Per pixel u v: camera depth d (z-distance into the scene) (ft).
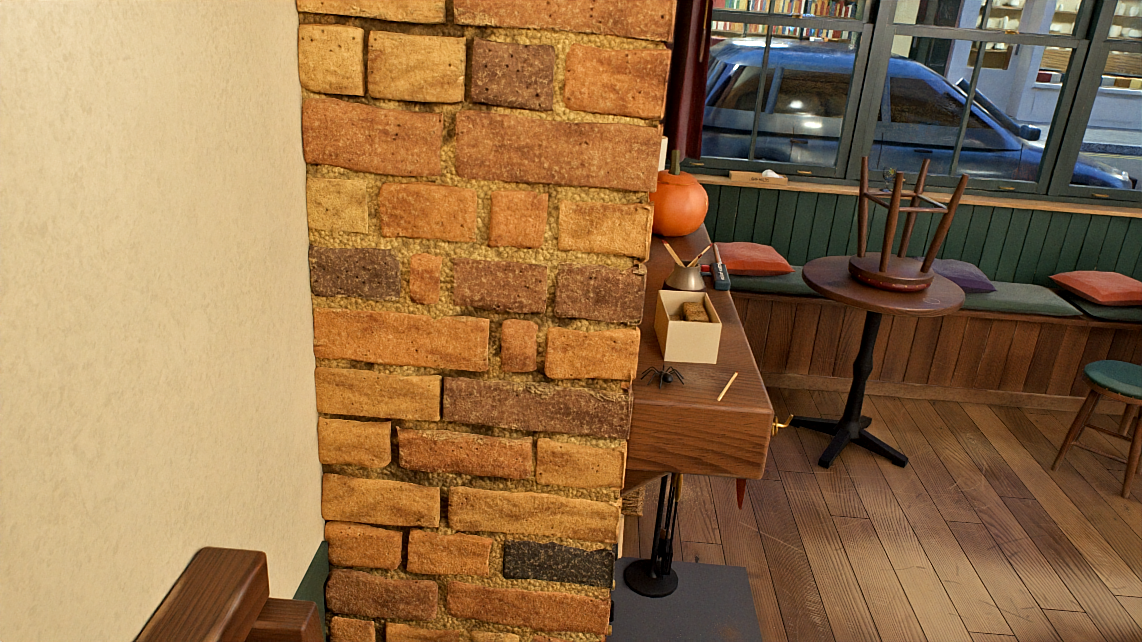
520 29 2.782
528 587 3.634
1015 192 13.477
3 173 1.468
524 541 3.541
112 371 1.861
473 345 3.202
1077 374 12.756
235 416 2.554
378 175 2.994
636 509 9.629
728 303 4.726
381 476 3.476
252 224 2.565
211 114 2.235
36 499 1.631
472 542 3.542
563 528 3.502
